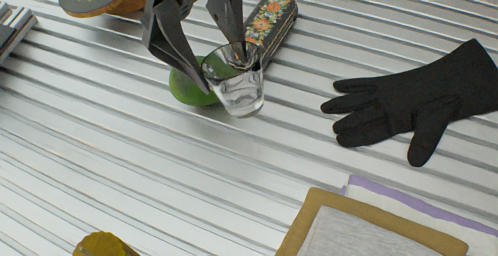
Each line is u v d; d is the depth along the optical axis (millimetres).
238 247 460
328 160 504
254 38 575
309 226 440
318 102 547
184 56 392
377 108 524
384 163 492
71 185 523
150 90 589
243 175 505
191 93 510
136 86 595
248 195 491
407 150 497
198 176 511
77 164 540
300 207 488
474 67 535
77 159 542
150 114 567
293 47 608
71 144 556
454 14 602
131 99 585
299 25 621
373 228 415
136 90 592
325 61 581
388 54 579
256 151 520
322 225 422
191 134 543
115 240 331
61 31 678
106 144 550
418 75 541
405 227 422
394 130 506
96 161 538
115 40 650
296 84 570
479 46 554
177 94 514
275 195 496
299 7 641
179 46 383
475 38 574
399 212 443
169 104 572
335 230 418
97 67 641
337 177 490
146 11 400
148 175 532
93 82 619
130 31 656
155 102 581
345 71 568
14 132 579
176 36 374
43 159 549
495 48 561
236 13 411
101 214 498
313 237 423
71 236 486
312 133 532
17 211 511
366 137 504
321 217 427
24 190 535
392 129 507
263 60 563
